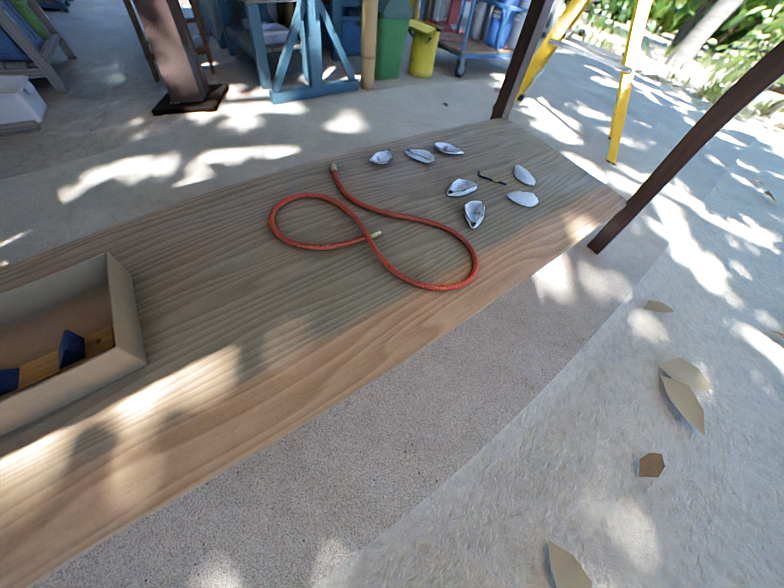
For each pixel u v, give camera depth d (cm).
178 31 110.7
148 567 41.1
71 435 34.1
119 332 37.5
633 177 142.8
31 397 31.5
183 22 114.7
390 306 52.5
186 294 49.6
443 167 81.9
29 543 27.5
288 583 42.7
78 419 35.4
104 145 112.5
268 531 47.0
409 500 52.4
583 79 263.8
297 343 46.6
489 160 87.5
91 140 114.5
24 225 82.0
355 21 188.5
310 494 51.4
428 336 49.7
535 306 82.9
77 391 35.8
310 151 119.5
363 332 48.9
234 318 47.9
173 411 38.2
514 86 99.0
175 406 38.6
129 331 40.5
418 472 55.5
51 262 50.2
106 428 35.4
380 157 80.7
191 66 123.6
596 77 282.2
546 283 88.8
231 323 47.3
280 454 54.9
